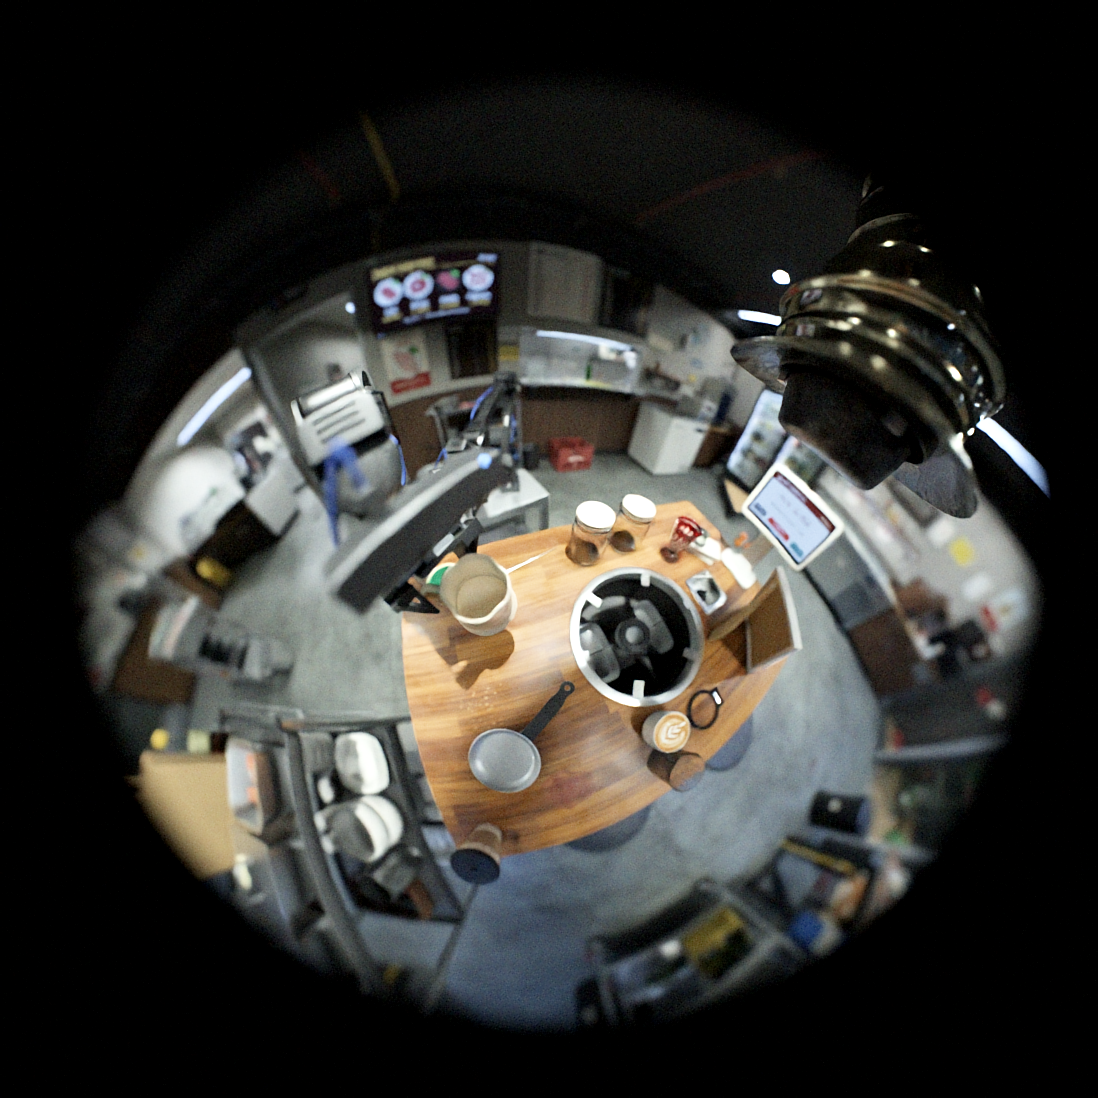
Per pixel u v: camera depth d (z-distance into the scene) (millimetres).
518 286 784
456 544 185
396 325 669
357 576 59
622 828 232
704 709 310
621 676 514
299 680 536
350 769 176
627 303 1047
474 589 254
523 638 423
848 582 854
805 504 303
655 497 2066
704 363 1726
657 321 1230
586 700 343
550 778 231
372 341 681
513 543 595
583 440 2249
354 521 1573
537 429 2077
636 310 1117
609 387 1686
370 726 284
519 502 912
